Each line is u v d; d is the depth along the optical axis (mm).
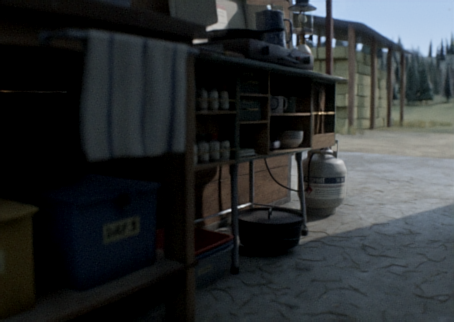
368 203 2992
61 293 1026
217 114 1626
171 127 1053
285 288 1566
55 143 1517
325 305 1416
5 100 1343
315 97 2340
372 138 9886
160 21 1055
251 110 1775
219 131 1645
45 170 1492
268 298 1484
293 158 5732
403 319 1280
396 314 1321
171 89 1035
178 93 1048
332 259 1871
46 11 796
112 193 1086
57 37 804
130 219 1153
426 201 3025
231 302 1454
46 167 1494
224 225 2421
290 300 1464
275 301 1456
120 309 1383
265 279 1654
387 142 8714
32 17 804
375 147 7504
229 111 1591
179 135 1066
